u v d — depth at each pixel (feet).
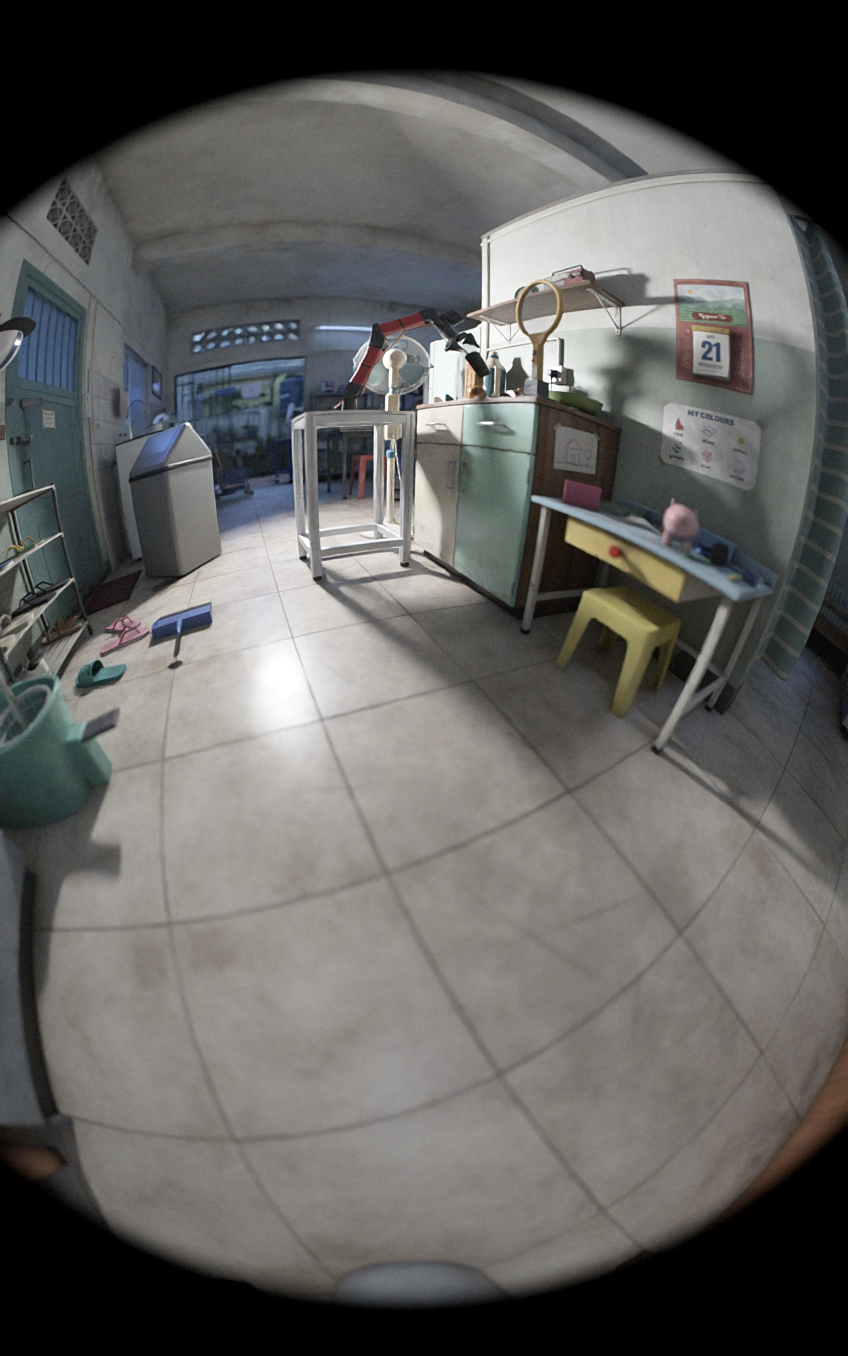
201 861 1.738
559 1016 1.094
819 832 1.474
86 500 4.597
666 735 2.344
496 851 1.916
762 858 1.521
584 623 2.954
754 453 1.574
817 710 2.886
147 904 1.434
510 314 2.955
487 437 3.261
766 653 2.572
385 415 3.764
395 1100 0.785
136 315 3.955
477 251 5.094
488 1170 0.397
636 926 1.423
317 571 4.802
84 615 3.651
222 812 2.031
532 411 2.546
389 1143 0.572
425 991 1.277
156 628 3.600
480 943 1.479
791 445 1.154
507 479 3.254
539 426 2.641
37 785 1.451
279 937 1.457
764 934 1.057
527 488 3.051
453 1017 1.158
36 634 3.156
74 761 1.795
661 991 1.054
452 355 4.949
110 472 5.579
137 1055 0.675
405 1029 1.110
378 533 5.900
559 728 2.716
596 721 2.780
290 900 1.637
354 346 11.657
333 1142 0.553
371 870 1.821
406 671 3.246
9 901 0.803
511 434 2.928
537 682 3.175
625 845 1.867
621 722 2.769
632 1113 0.488
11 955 0.589
